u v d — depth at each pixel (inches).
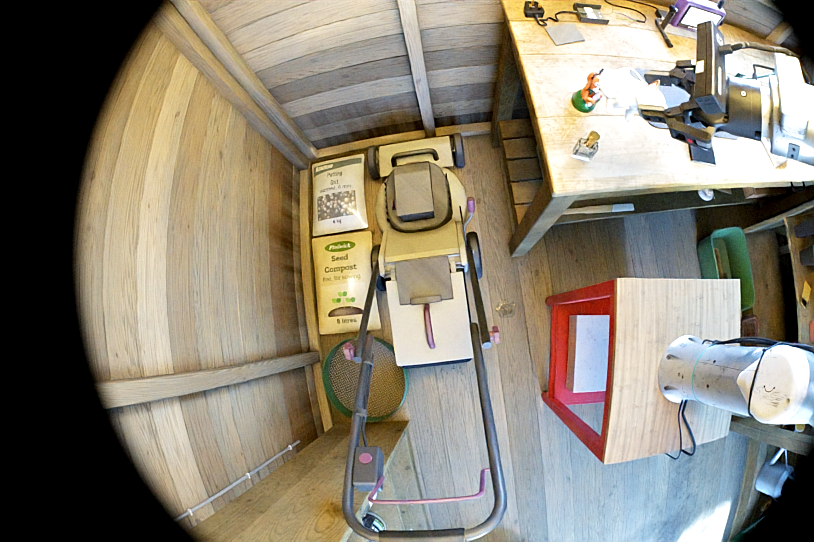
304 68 38.61
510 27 28.74
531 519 51.48
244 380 31.95
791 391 11.63
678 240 59.89
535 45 28.09
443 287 46.65
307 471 32.26
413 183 48.32
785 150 10.25
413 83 47.50
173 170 25.28
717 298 28.76
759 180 26.72
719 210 61.00
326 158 61.73
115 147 16.25
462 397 55.58
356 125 55.98
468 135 62.62
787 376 12.36
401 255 48.57
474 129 61.53
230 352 32.72
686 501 50.83
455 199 55.40
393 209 51.53
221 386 27.47
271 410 38.49
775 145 10.51
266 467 32.65
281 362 41.65
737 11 28.62
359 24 33.50
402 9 30.75
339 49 36.96
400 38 37.49
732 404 17.63
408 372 56.20
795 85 8.17
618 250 59.53
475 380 56.04
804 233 39.07
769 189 48.14
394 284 47.03
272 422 37.78
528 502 52.17
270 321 43.83
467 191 61.06
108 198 16.01
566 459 53.58
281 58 35.27
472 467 53.48
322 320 54.38
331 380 55.45
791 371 12.17
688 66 13.85
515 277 58.75
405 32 34.54
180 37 21.25
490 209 60.57
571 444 54.07
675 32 29.17
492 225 60.13
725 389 18.46
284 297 49.51
